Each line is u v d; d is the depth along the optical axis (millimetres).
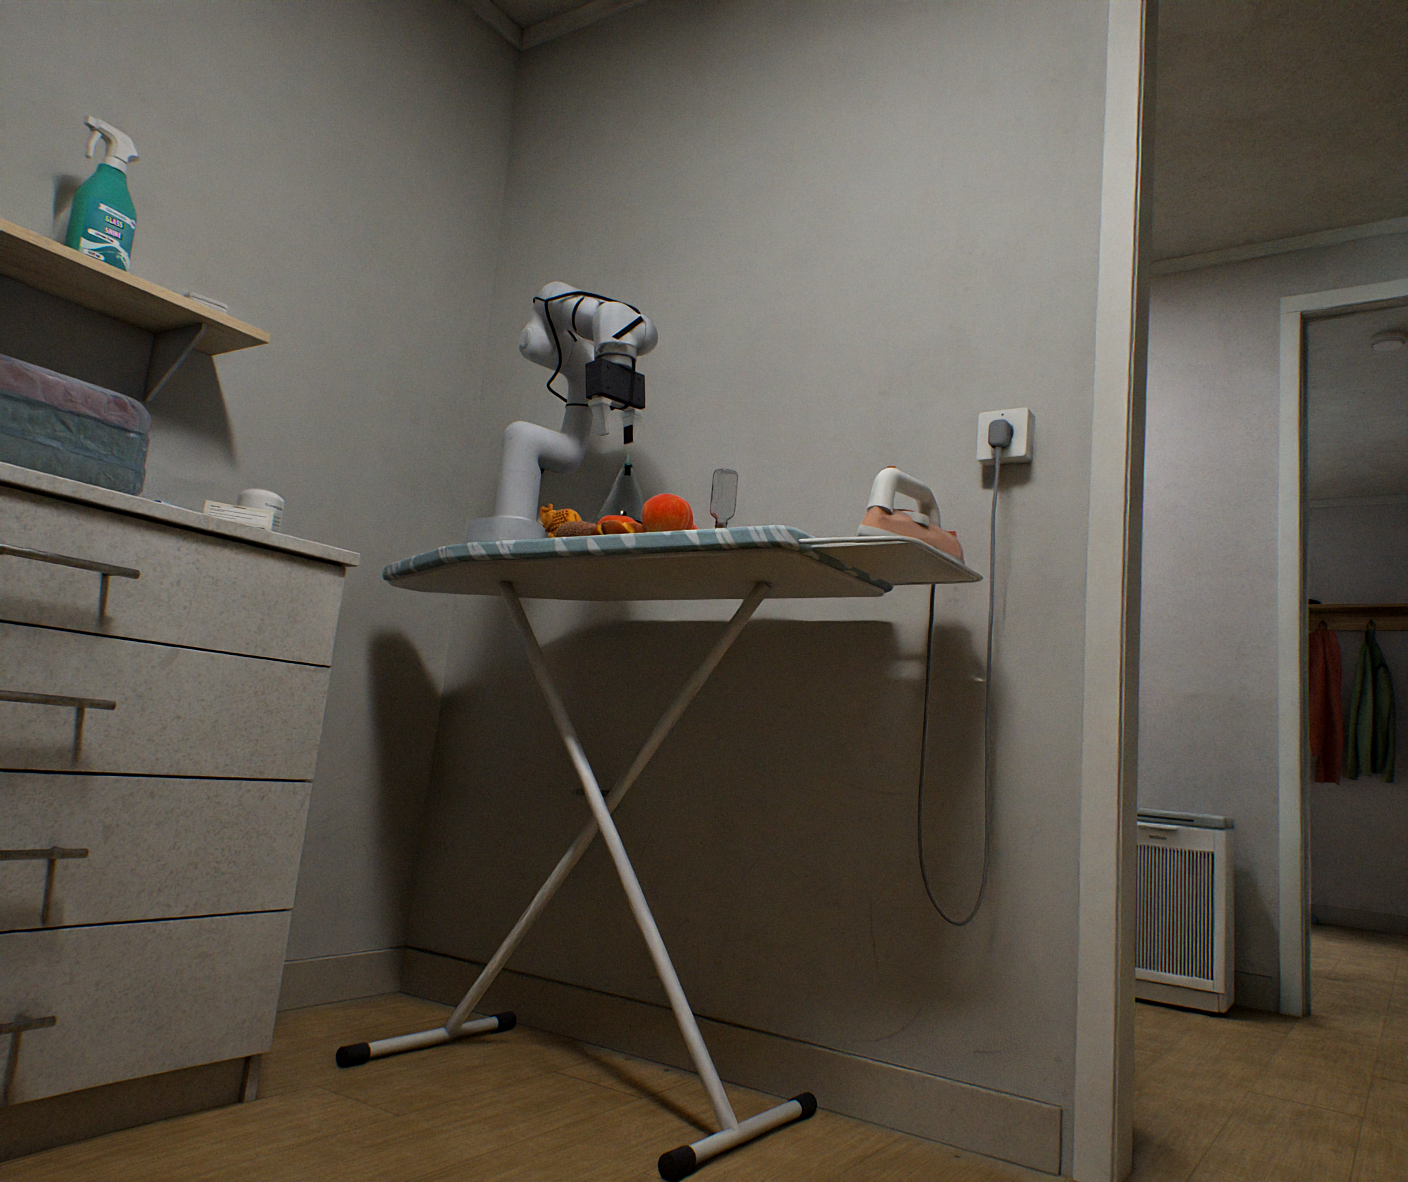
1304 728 3117
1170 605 3330
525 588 2060
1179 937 2900
